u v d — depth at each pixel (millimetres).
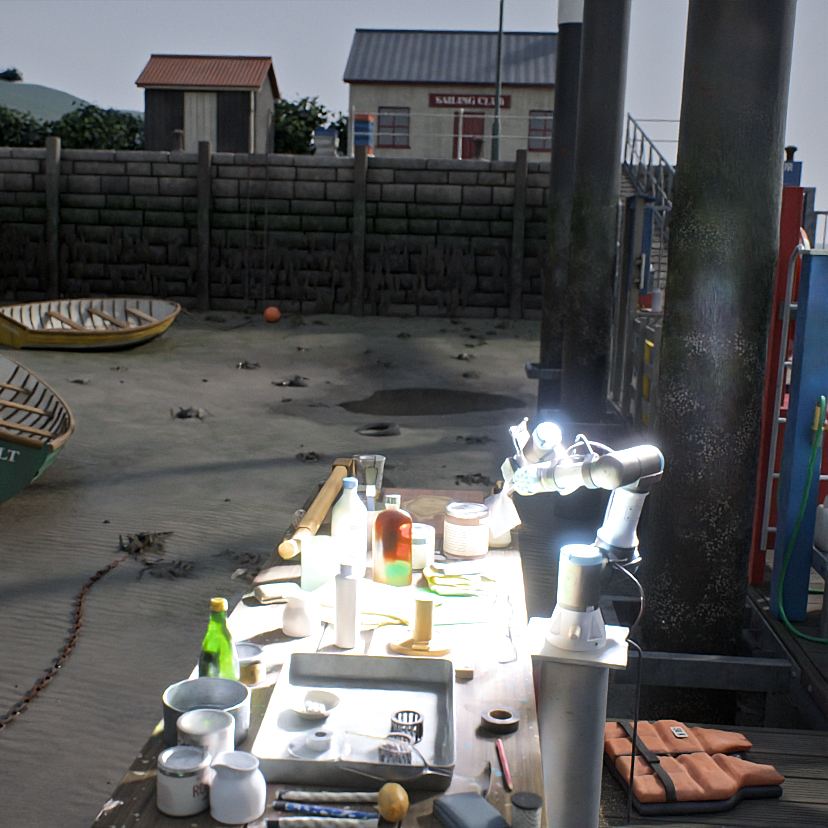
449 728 1751
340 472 3189
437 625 2231
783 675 4227
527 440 2547
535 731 1771
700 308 4182
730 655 4436
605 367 9528
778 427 4979
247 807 1468
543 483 2370
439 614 2288
